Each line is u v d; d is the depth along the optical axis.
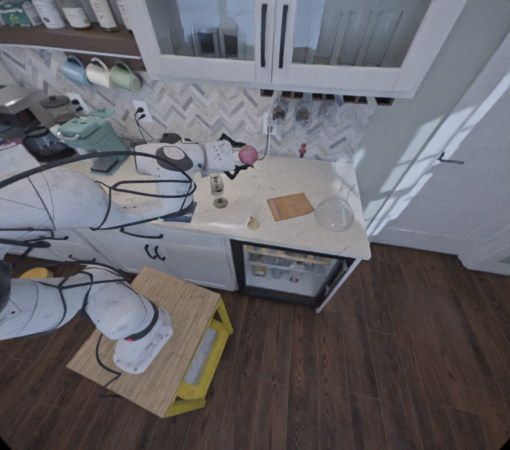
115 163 1.233
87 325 1.553
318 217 1.022
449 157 1.276
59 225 0.369
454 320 1.591
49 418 1.258
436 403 1.302
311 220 1.010
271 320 1.572
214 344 1.343
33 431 1.223
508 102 1.047
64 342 1.490
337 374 1.374
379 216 1.570
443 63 0.888
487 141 1.189
